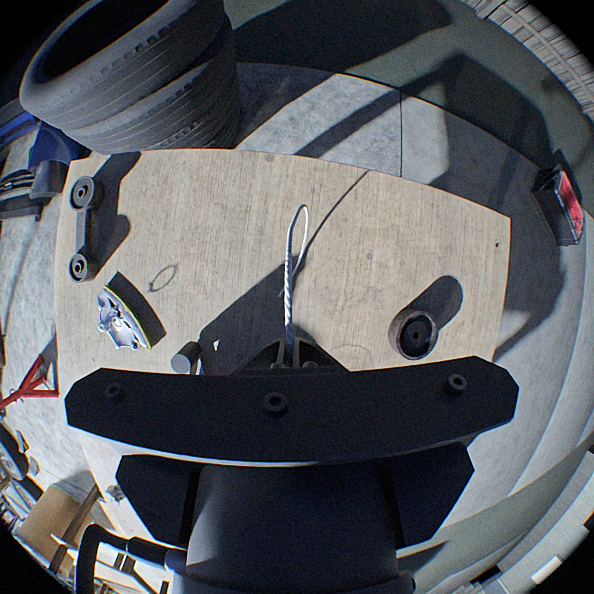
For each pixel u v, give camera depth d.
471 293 0.356
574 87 1.016
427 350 0.332
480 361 0.053
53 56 0.244
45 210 0.918
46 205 0.915
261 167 0.302
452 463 0.058
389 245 0.332
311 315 0.332
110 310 0.291
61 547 0.353
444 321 0.356
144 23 0.226
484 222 0.345
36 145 0.529
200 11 0.272
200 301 0.315
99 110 0.356
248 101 0.993
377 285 0.337
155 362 0.318
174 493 0.054
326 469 0.050
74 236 0.280
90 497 0.803
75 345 0.300
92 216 0.281
